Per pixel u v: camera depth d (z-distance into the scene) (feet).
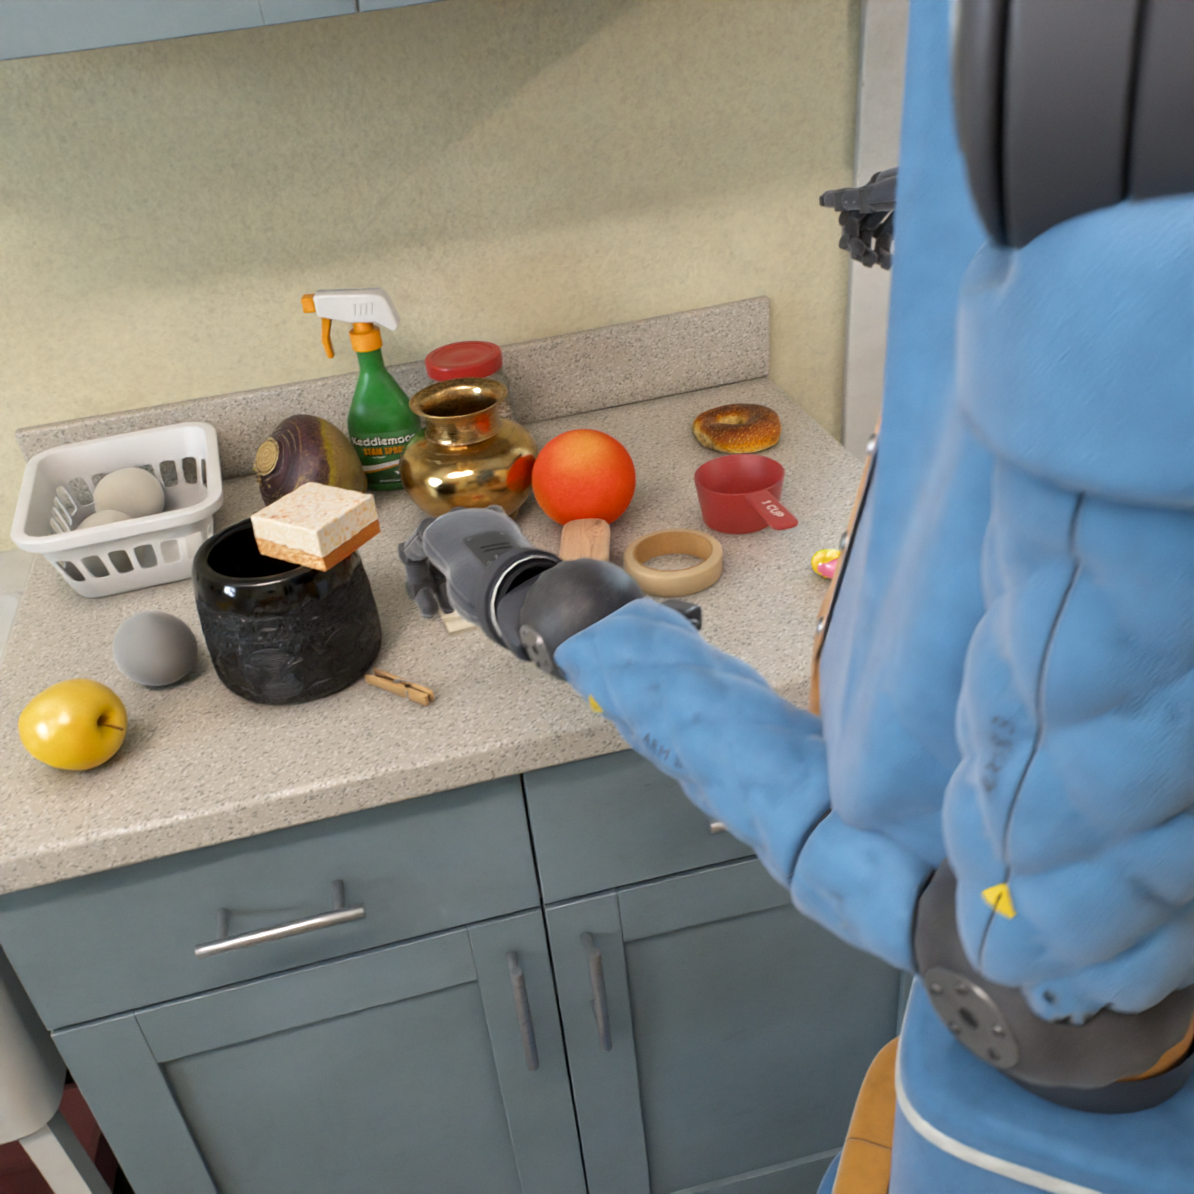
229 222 4.176
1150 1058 1.308
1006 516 0.941
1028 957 1.227
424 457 3.871
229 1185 3.939
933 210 1.204
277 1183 3.990
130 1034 3.428
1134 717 0.956
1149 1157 2.154
